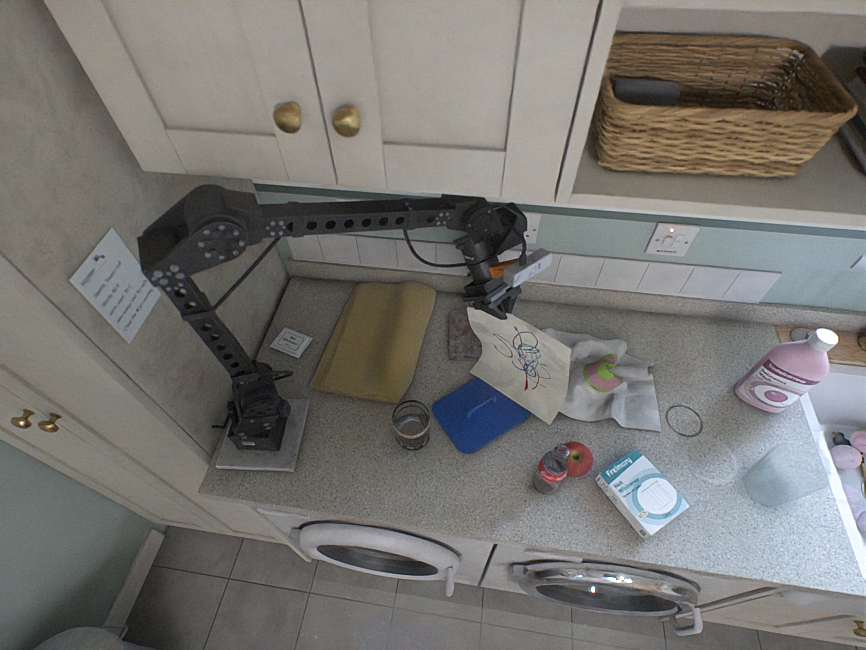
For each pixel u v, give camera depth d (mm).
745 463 965
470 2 470
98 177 659
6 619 1188
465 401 1050
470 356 1127
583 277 1158
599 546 878
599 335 1164
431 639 1560
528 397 1044
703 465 964
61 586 1345
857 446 1166
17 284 563
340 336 1152
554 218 1037
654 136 586
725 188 617
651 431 1011
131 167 717
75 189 625
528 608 1607
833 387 1139
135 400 788
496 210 838
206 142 642
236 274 1054
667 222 1001
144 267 578
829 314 1117
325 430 1030
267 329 1238
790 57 710
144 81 590
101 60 569
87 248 654
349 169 641
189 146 651
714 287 1119
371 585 1659
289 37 515
